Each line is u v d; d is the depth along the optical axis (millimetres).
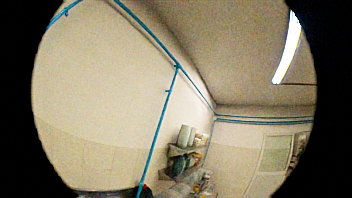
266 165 852
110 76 423
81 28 225
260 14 310
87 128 299
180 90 988
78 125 259
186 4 527
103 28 337
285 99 975
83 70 293
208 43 871
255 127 1573
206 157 1958
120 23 418
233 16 476
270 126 1289
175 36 912
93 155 286
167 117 817
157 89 720
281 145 823
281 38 330
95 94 355
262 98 1390
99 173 270
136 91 567
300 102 664
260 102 1569
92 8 226
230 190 1011
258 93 1310
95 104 353
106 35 365
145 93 627
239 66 986
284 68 516
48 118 112
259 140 1344
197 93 1374
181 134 807
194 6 527
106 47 382
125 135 485
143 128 603
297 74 420
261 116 1577
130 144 504
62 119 186
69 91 233
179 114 976
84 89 304
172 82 780
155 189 614
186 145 781
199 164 1029
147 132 630
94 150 301
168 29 812
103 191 210
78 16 176
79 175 153
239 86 1384
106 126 393
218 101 2352
